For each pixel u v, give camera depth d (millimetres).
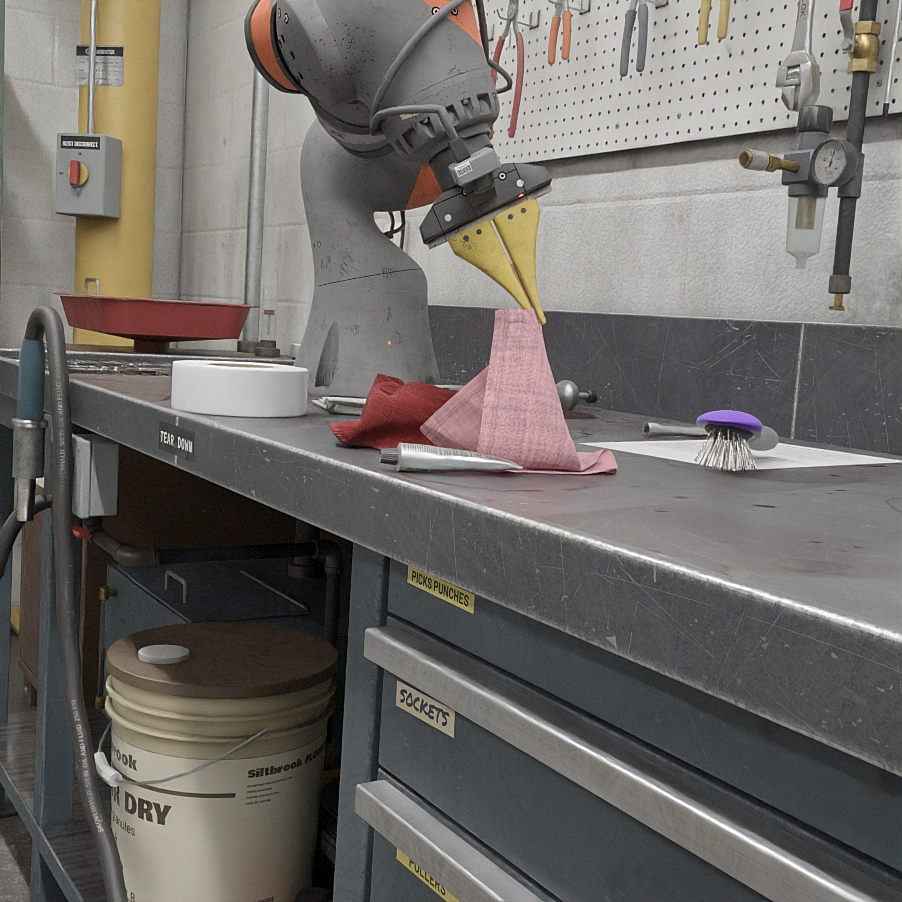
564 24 2057
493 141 2346
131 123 3448
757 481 1062
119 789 1551
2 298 3715
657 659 607
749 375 1769
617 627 634
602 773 660
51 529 1842
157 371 2123
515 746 731
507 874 780
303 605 2116
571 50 2134
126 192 3463
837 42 1633
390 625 915
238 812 1507
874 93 1581
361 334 1743
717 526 801
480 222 1027
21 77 3667
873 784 536
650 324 1954
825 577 653
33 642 2876
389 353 1747
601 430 1479
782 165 1507
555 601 681
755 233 1792
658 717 656
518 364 1019
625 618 629
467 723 822
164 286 3969
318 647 1662
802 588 620
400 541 834
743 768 603
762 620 547
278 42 1065
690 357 1875
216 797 1496
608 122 2046
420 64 973
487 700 757
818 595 606
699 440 1418
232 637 1685
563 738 691
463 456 969
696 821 597
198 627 1726
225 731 1487
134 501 2532
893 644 487
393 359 1748
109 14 3398
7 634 2309
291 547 1773
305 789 1572
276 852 1545
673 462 1172
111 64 3405
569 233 2179
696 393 1863
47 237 3761
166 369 2224
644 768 650
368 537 875
